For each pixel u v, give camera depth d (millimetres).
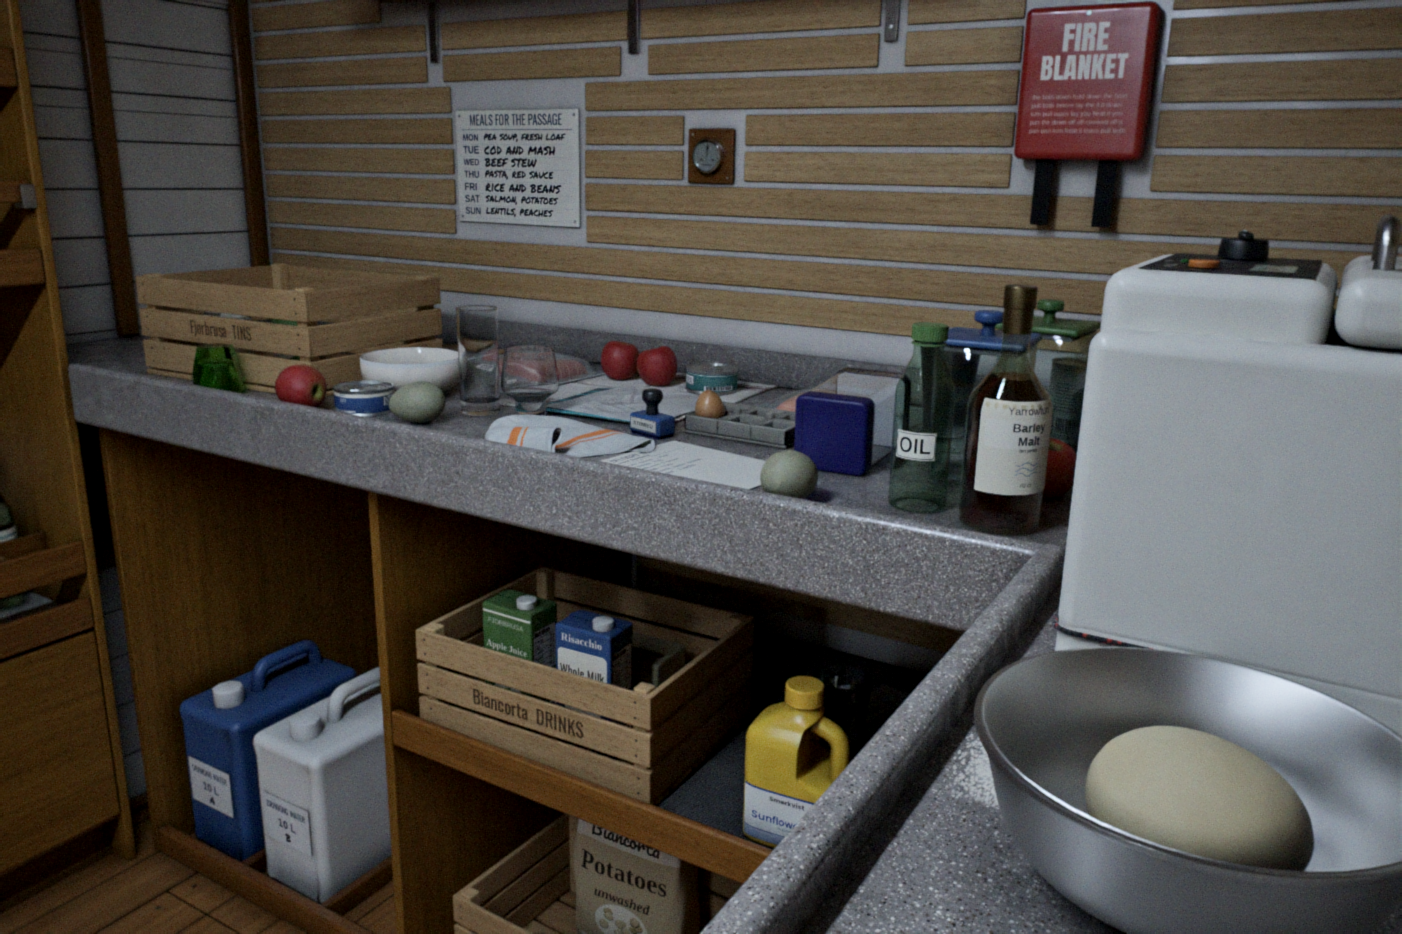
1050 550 951
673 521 1162
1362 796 539
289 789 1838
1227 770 509
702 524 1142
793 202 1730
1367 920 448
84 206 2083
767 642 1897
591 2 1851
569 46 1894
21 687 1765
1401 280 563
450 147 2087
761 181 1752
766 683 1744
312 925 1793
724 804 1407
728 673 1541
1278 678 590
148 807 2154
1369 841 526
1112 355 634
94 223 2105
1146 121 1421
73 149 2049
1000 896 537
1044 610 894
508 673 1454
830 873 533
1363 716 550
